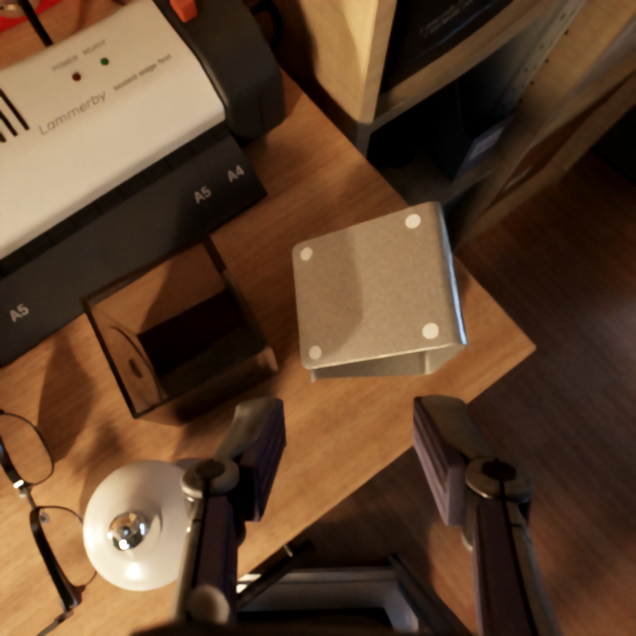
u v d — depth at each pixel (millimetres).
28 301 296
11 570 269
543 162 1145
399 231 228
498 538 64
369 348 224
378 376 282
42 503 278
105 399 293
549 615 53
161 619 258
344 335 232
